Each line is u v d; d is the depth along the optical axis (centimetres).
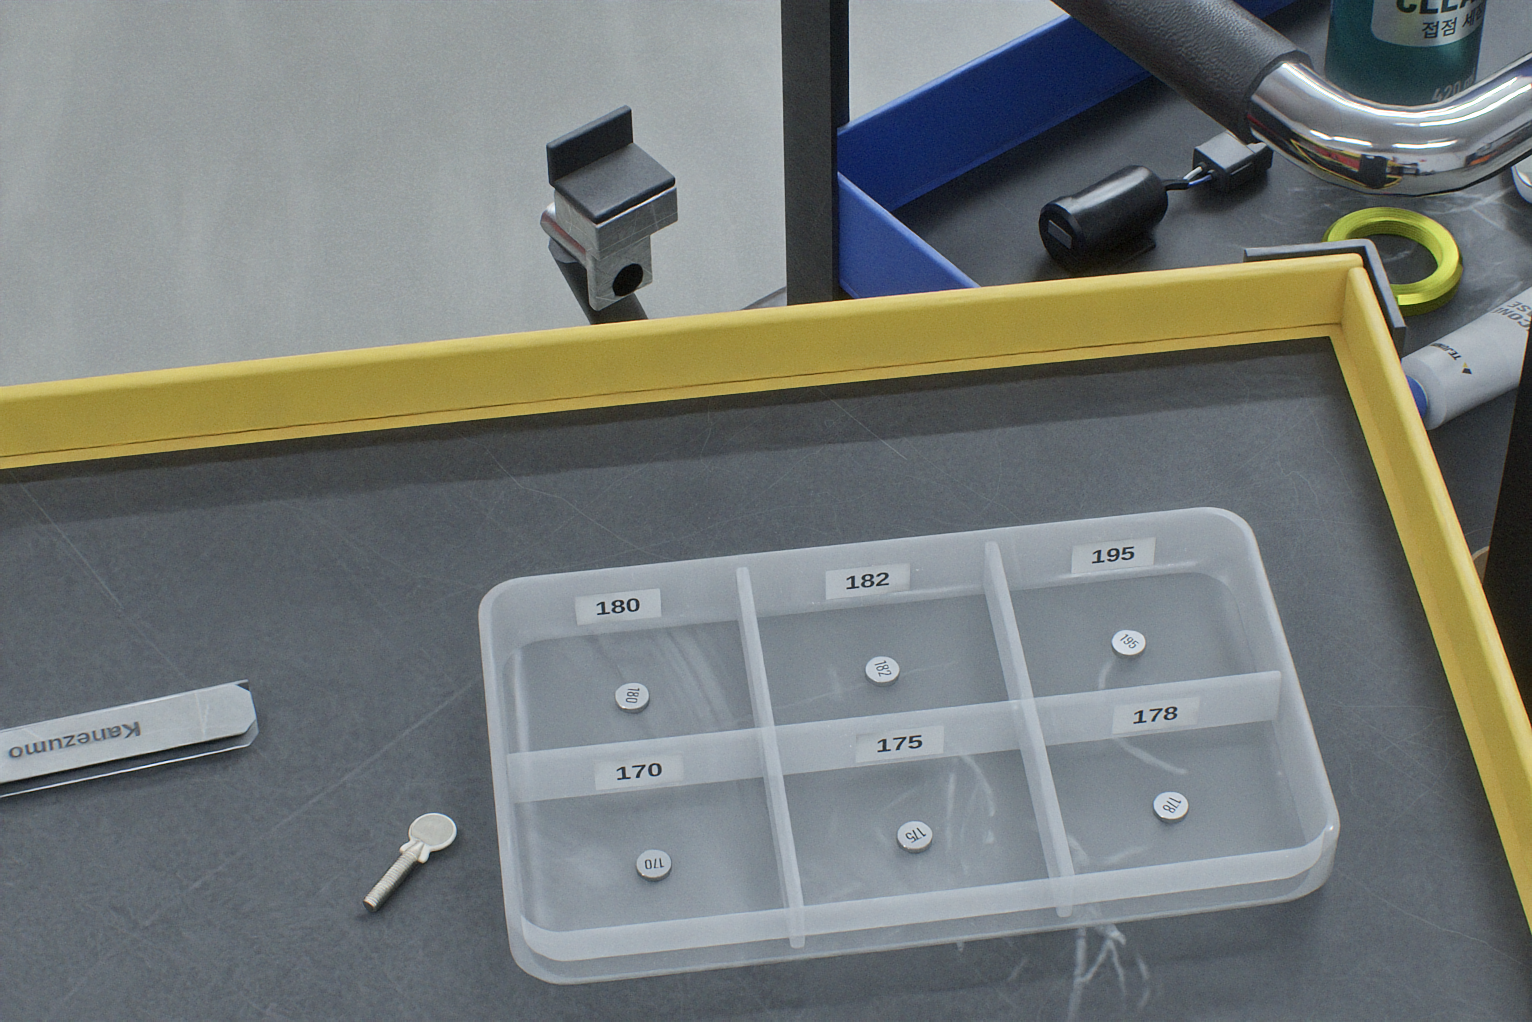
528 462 78.5
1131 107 140.9
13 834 71.0
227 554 76.6
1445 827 70.2
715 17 231.0
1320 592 75.0
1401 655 73.6
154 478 78.4
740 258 213.4
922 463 78.2
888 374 80.4
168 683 73.9
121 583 76.1
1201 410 79.2
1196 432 78.7
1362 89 139.1
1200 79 91.4
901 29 229.6
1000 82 136.7
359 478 78.2
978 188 137.4
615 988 67.9
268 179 220.1
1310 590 75.1
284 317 210.6
